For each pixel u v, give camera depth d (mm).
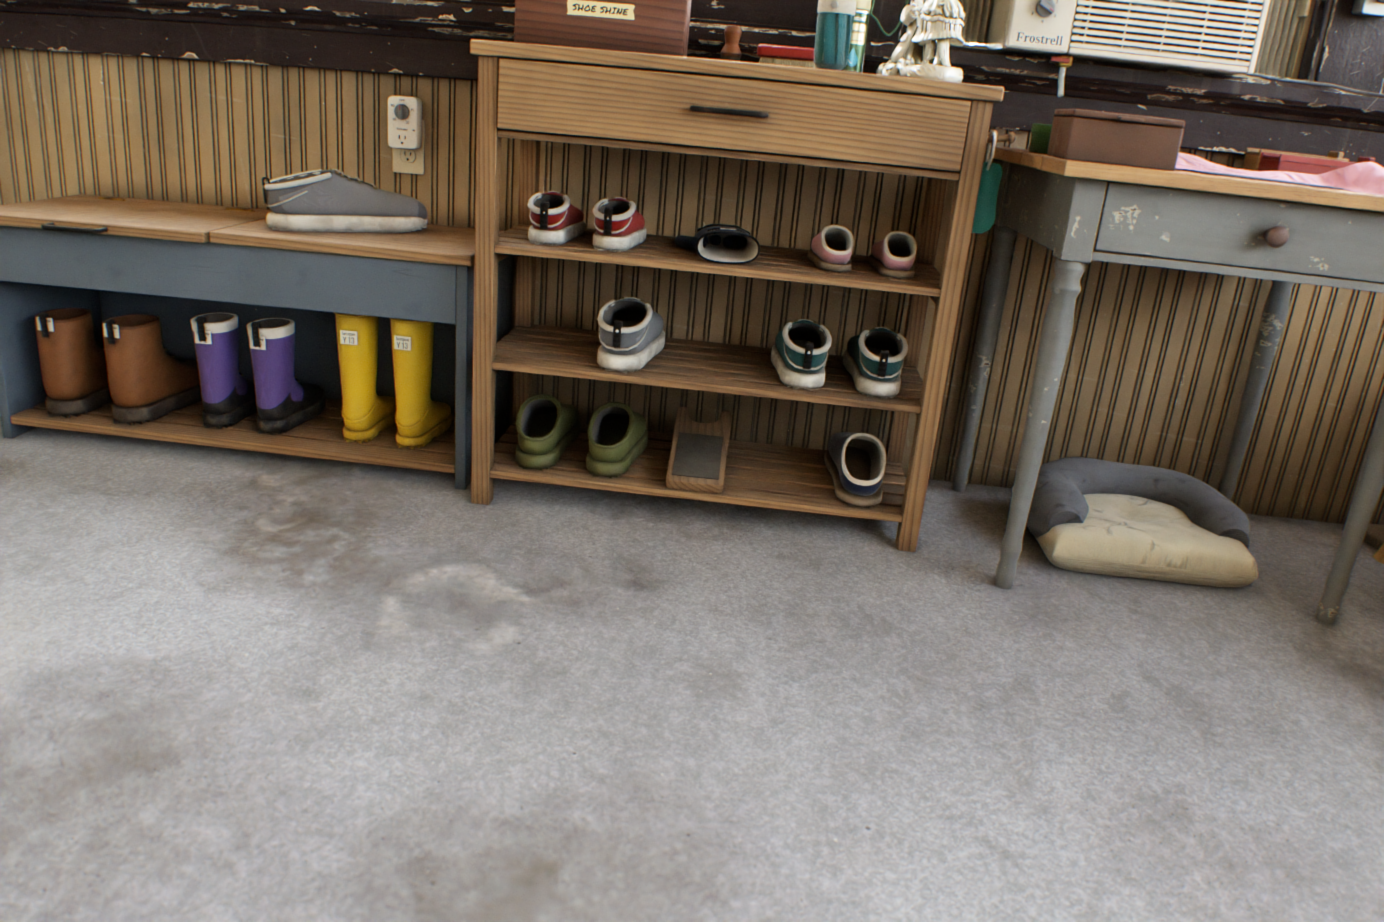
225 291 1908
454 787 1162
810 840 1130
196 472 1972
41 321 1973
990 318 2100
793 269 1813
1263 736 1402
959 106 1626
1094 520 1915
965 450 2207
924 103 1629
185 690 1290
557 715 1316
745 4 1978
